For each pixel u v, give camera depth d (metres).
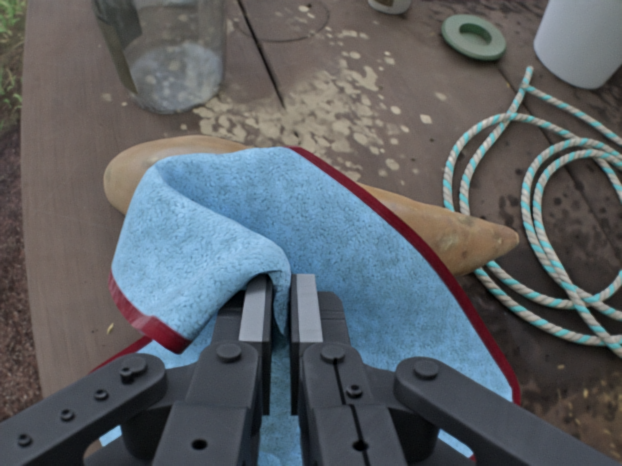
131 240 0.161
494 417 0.081
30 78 0.278
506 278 0.231
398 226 0.190
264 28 0.307
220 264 0.125
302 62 0.295
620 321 0.230
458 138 0.276
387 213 0.189
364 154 0.265
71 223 0.234
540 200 0.255
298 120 0.271
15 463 0.065
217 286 0.121
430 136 0.275
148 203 0.157
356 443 0.070
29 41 0.294
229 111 0.273
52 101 0.270
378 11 0.325
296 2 0.323
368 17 0.321
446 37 0.304
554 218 0.257
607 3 0.240
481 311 0.228
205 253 0.143
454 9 0.338
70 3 0.313
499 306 0.231
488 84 0.300
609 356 0.221
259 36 0.304
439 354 0.207
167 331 0.116
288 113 0.273
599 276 0.241
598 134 0.291
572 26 0.272
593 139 0.288
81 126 0.262
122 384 0.087
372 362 0.210
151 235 0.155
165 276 0.146
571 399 0.211
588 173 0.274
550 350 0.221
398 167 0.262
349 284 0.191
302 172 0.183
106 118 0.265
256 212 0.178
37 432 0.072
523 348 0.221
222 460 0.065
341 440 0.070
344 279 0.189
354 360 0.098
